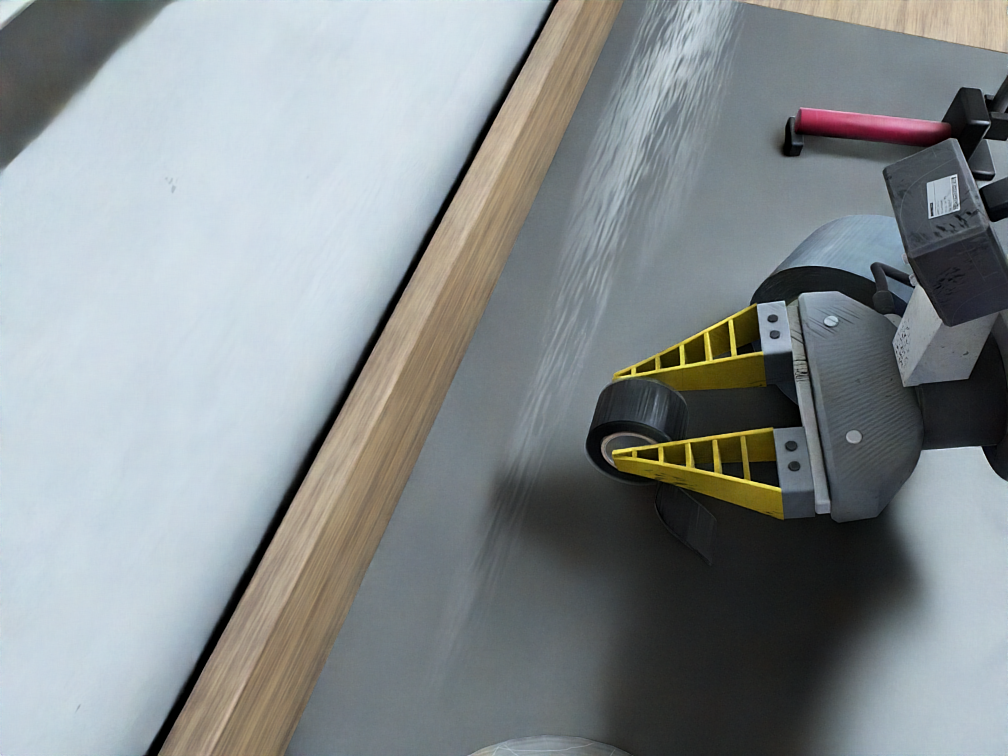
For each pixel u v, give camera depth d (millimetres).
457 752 370
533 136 508
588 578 416
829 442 316
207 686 299
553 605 408
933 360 299
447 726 376
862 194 573
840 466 309
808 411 338
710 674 390
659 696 385
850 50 665
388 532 429
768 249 543
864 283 386
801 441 323
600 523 433
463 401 475
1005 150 599
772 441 336
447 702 382
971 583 416
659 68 650
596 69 649
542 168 562
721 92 634
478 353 494
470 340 496
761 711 381
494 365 489
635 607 408
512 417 469
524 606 408
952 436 316
